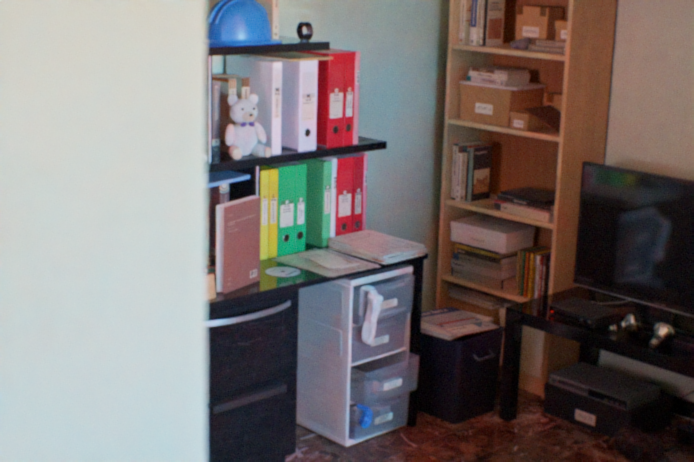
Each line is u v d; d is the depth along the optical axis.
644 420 4.352
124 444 1.102
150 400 1.113
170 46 1.052
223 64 4.180
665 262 4.229
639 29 4.486
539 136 4.546
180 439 1.148
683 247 4.166
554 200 4.649
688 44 4.343
